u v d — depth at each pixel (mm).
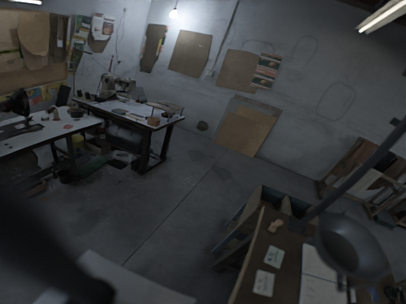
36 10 1240
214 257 1393
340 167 2571
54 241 95
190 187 2103
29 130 1128
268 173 2783
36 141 1050
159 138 2947
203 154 2823
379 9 871
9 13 1054
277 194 1319
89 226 1366
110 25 2114
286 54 2162
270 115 2713
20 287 789
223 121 3034
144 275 1137
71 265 122
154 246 1369
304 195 2479
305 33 1899
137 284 468
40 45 1530
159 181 2069
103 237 1318
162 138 2969
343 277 360
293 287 529
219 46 2444
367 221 2234
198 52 2619
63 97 2133
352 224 505
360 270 383
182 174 2278
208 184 2224
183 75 2941
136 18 2401
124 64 2898
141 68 3143
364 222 2199
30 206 77
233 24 2189
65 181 1651
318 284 539
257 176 2634
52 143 1674
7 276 810
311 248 690
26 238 68
